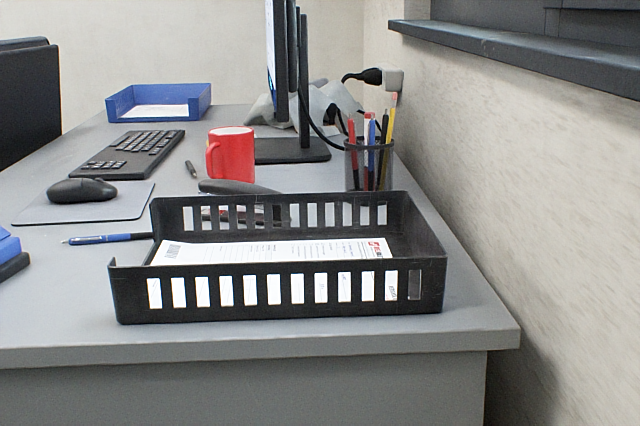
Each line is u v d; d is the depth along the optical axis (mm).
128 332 689
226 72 2562
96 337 680
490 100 967
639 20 675
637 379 572
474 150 1058
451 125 1204
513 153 874
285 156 1389
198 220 933
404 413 720
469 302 745
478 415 725
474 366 708
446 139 1246
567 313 715
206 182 1024
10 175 1329
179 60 2541
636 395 574
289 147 1474
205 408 706
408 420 723
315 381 704
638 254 564
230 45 2535
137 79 2553
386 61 1976
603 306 631
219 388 701
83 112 2577
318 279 800
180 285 788
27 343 670
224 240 937
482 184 1019
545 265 774
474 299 752
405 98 1672
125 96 2108
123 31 2501
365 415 718
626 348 589
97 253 908
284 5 1144
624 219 586
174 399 702
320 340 680
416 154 1547
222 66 2555
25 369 684
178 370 693
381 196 938
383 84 1747
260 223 1009
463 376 711
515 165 867
